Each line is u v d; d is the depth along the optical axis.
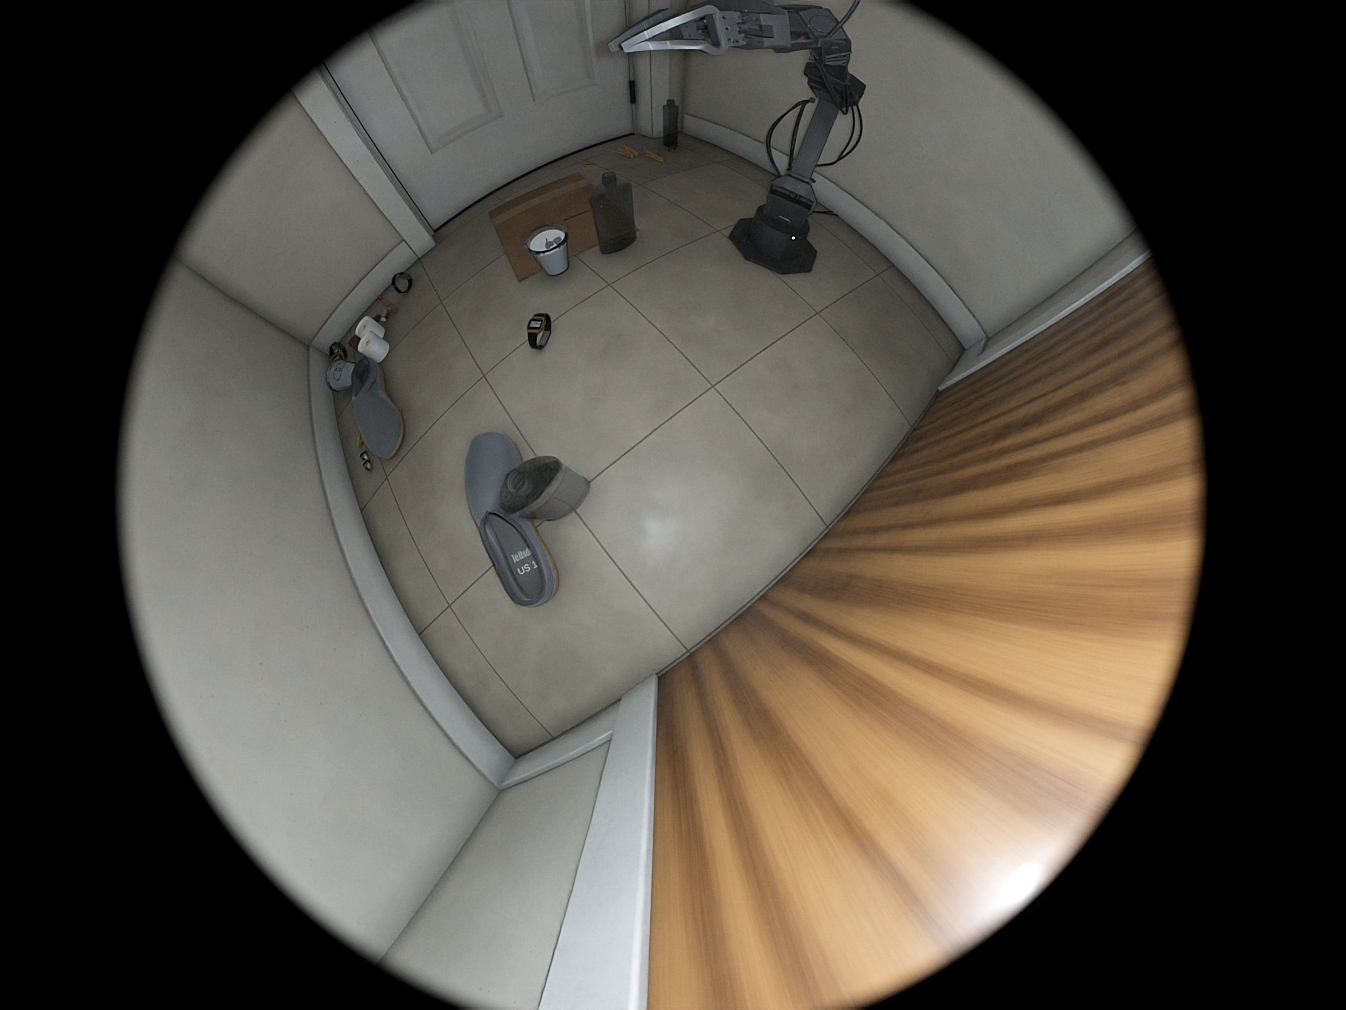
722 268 0.542
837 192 0.512
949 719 0.087
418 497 0.488
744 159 0.615
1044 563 0.089
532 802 0.271
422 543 0.478
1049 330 0.175
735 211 0.570
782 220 0.467
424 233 0.514
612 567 0.474
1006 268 0.275
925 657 0.137
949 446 0.316
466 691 0.444
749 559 0.474
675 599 0.468
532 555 0.461
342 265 0.385
